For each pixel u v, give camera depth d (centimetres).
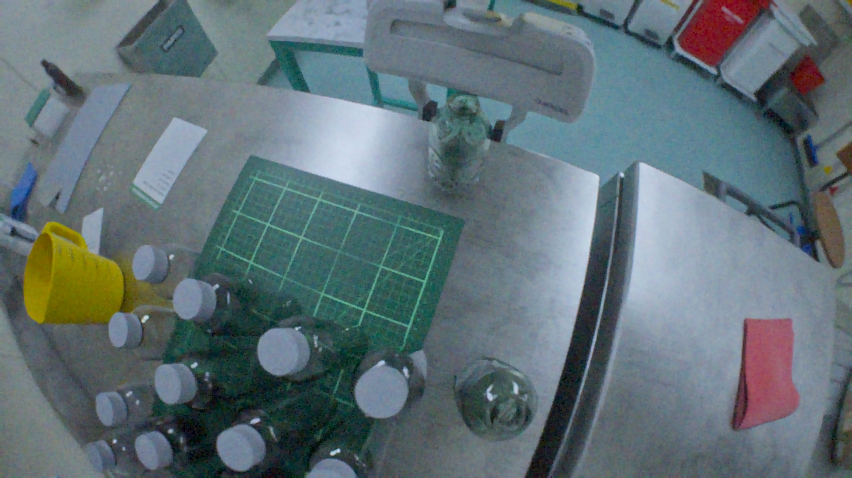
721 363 25.2
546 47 19.5
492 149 37.9
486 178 36.7
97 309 26.7
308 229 34.6
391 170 37.1
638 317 27.5
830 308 25.3
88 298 25.0
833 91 93.1
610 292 31.5
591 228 34.7
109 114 42.8
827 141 107.6
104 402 13.8
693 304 27.6
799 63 106.9
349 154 37.8
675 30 164.2
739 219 30.8
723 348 25.7
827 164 109.0
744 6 98.6
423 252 33.7
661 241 30.0
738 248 29.5
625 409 24.6
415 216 35.0
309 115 39.9
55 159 40.5
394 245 33.9
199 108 41.4
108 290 28.7
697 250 29.5
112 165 38.9
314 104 40.5
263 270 33.1
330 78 156.5
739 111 157.7
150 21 72.4
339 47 57.9
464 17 20.1
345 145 38.2
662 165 139.8
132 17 64.4
